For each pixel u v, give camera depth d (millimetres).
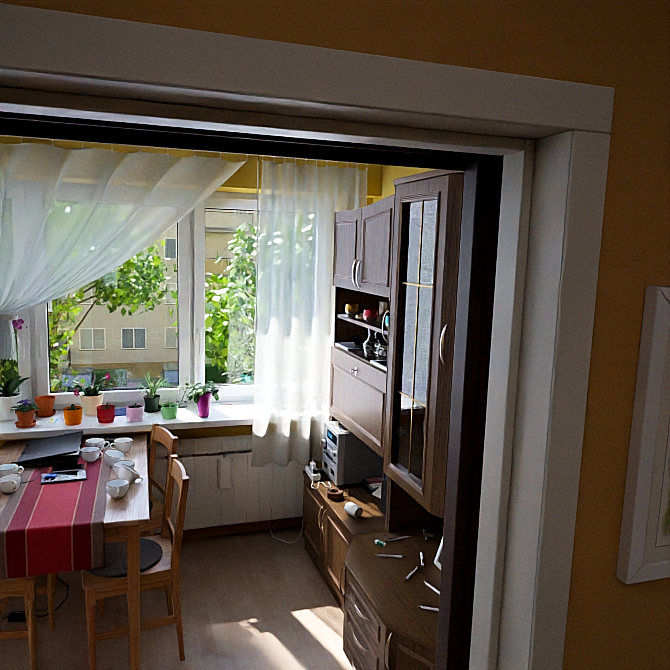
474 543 922
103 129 710
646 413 752
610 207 716
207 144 748
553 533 751
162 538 2922
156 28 533
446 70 622
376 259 2976
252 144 765
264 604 3200
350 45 593
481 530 845
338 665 2749
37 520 2414
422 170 3303
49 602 2906
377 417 2994
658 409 757
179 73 544
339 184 3738
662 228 744
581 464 756
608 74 689
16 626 2956
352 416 3326
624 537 785
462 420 871
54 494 2666
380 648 2299
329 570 3268
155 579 2640
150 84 543
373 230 3006
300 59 575
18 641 2846
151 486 3446
